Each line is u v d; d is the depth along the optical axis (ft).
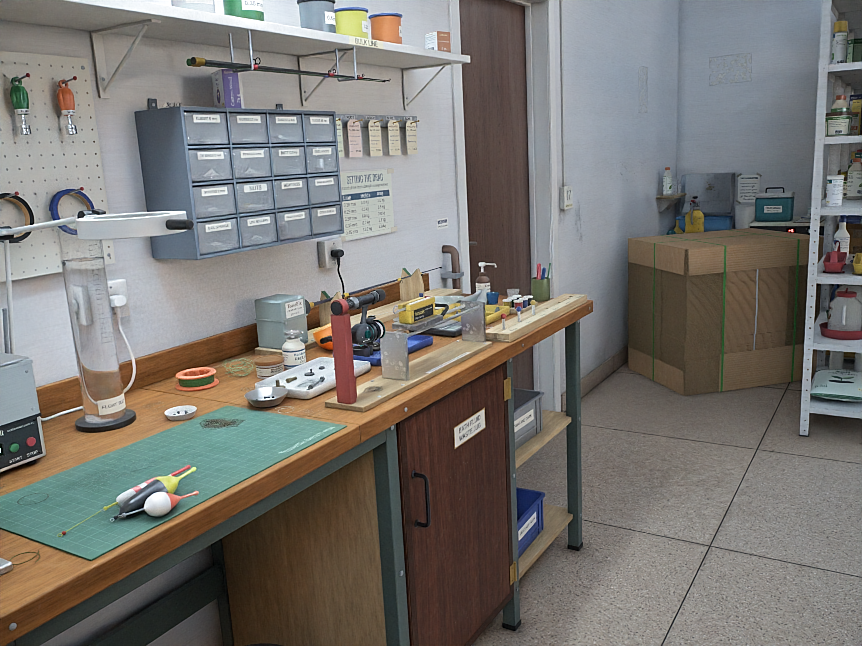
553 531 8.595
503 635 7.549
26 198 5.122
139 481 4.176
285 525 6.170
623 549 9.037
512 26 11.988
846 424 12.558
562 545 9.201
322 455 4.614
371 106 8.420
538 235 13.019
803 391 12.022
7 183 5.008
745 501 10.075
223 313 6.774
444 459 6.132
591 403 14.236
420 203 9.399
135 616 5.973
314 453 4.548
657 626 7.564
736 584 8.208
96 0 4.668
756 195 17.382
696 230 18.194
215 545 6.653
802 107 17.924
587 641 7.390
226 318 6.808
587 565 8.733
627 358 16.968
